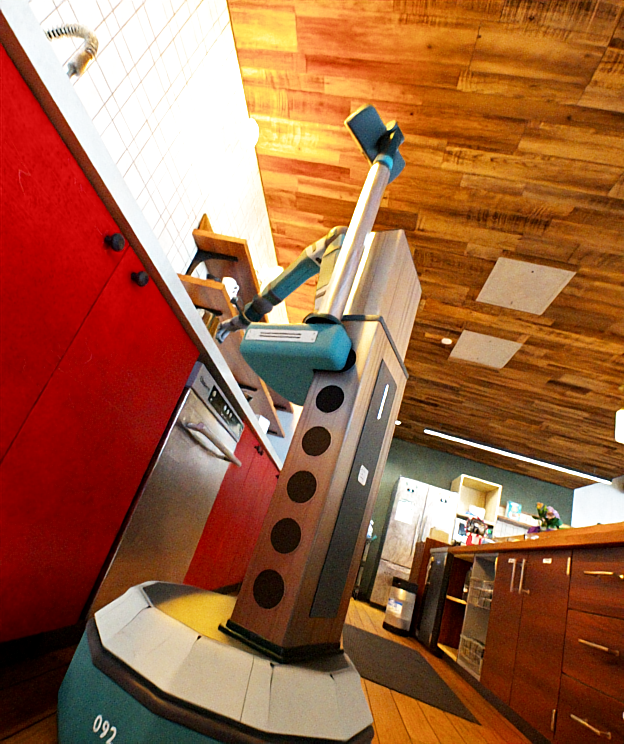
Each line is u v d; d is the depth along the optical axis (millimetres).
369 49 1830
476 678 2197
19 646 856
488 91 1828
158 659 588
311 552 694
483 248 2651
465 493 6346
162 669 574
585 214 2206
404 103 1995
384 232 993
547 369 3633
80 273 654
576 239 2365
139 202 1653
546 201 2213
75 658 698
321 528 716
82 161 591
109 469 874
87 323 699
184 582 1521
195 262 2181
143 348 879
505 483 6364
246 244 2059
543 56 1643
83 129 557
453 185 2314
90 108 1305
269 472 2465
